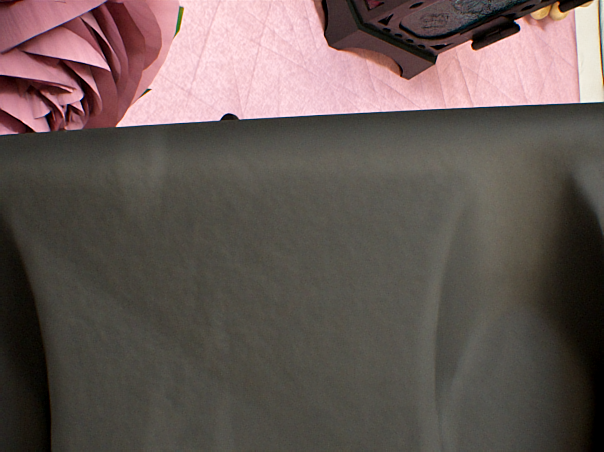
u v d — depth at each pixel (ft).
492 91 2.073
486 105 2.044
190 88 1.495
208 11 1.559
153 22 0.719
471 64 2.043
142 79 0.798
